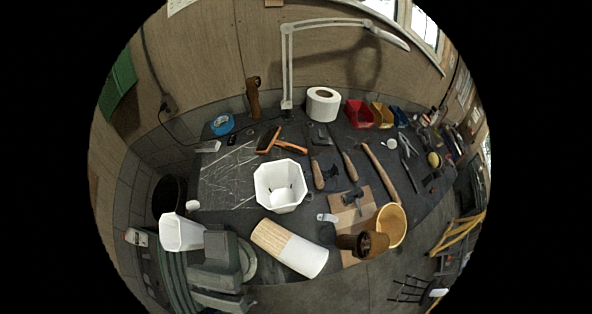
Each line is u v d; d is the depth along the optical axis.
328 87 0.556
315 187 0.400
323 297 0.743
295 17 0.244
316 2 0.175
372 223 0.250
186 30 0.155
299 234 0.329
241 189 0.394
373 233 0.145
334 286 0.802
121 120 0.232
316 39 0.336
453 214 0.821
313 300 0.732
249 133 0.508
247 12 0.195
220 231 0.243
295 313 0.645
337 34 0.307
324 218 0.328
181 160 0.803
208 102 0.499
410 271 0.667
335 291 0.768
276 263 0.286
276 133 0.456
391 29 0.198
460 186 0.844
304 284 0.839
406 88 0.514
